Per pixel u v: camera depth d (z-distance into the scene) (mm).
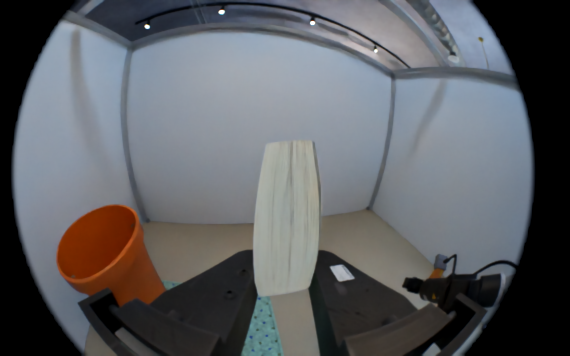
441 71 258
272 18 1611
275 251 75
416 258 405
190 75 425
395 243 527
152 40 315
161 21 1112
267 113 536
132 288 143
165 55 364
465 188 244
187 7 1010
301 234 80
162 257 415
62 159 113
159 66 375
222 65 438
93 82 177
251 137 557
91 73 151
